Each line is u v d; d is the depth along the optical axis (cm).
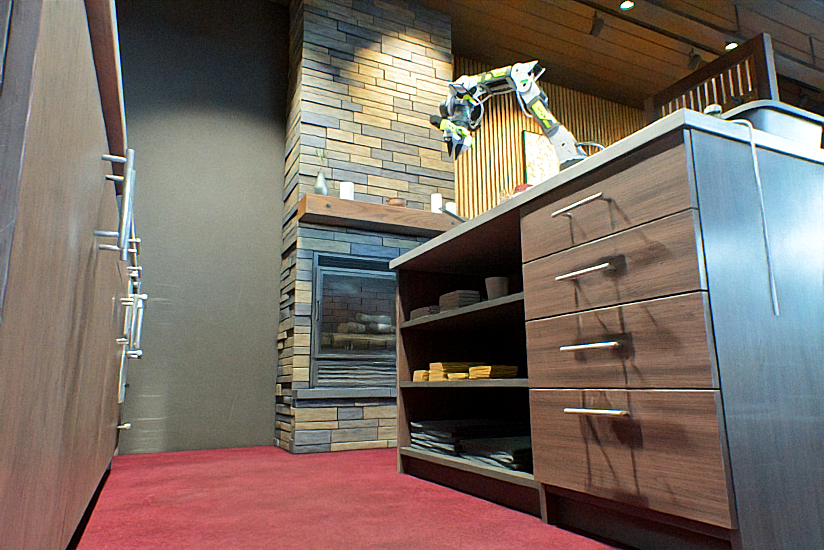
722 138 113.6
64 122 53.6
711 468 98.1
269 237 354.9
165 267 323.7
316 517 147.7
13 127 39.4
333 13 355.9
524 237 152.8
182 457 280.6
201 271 332.3
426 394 231.4
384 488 187.8
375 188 346.6
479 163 440.0
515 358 243.3
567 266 135.9
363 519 144.7
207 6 364.8
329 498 172.3
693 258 104.4
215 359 326.8
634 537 119.1
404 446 222.7
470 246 199.8
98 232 84.7
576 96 507.0
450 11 397.2
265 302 346.1
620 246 120.9
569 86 498.1
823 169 129.0
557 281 132.8
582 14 402.6
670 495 105.2
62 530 79.8
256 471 229.7
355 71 356.2
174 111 342.6
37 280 47.1
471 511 152.7
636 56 454.8
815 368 113.3
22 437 47.0
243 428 326.8
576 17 405.7
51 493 66.0
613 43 437.6
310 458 268.6
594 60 459.2
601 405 122.4
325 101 341.5
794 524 101.3
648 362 111.9
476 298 200.0
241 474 222.4
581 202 126.9
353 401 305.1
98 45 81.6
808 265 119.1
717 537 102.5
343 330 331.4
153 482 207.4
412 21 383.9
